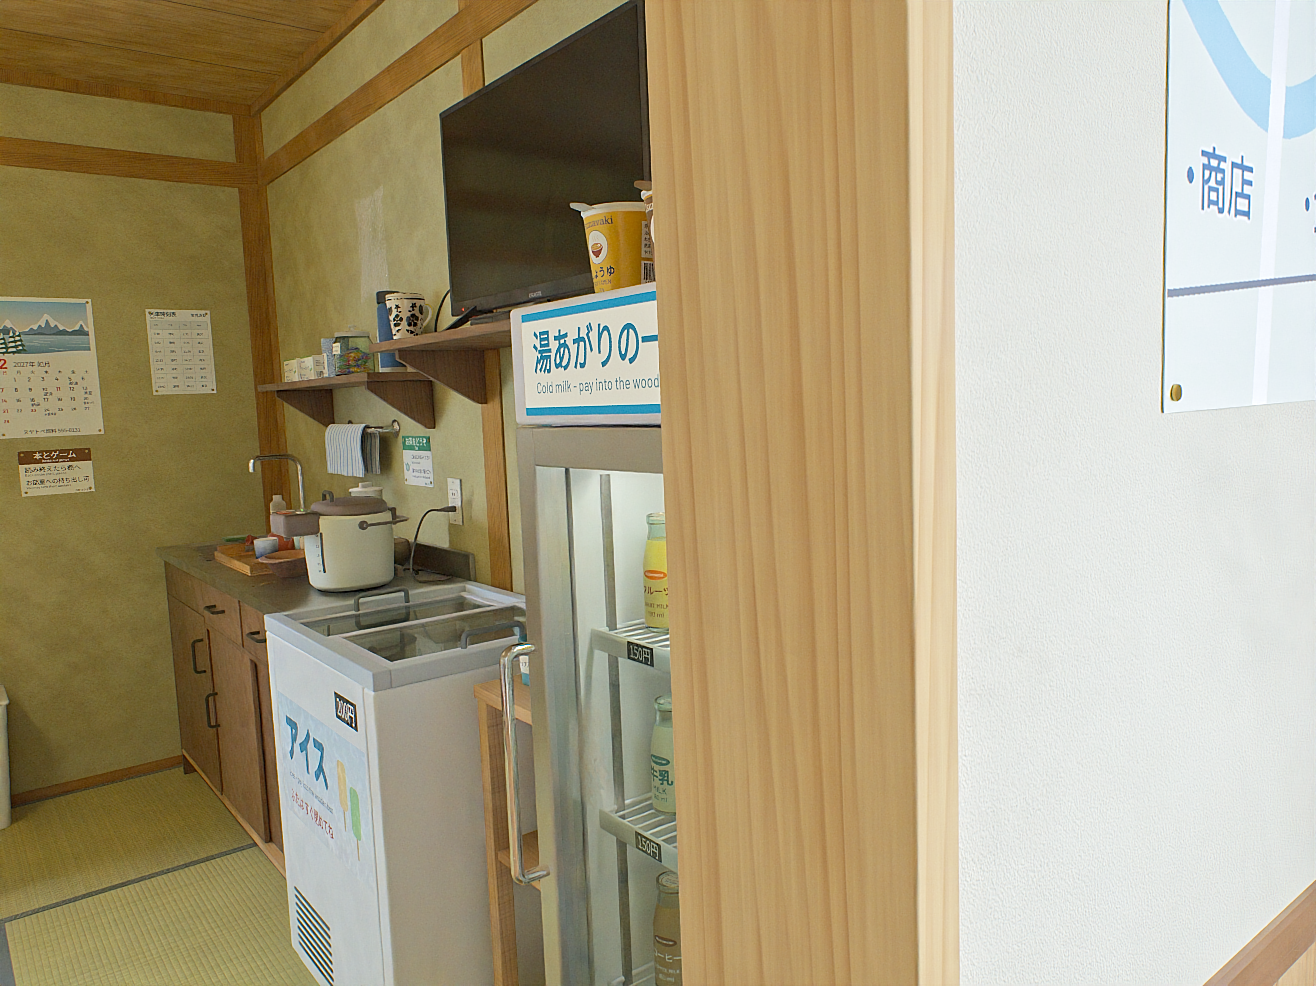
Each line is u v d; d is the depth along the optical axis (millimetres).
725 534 419
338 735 1740
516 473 2231
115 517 3324
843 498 363
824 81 352
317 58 2952
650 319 901
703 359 419
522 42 2036
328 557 2313
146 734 3423
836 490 366
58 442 3207
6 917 2452
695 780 452
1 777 2966
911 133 326
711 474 422
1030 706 417
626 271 1069
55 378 3190
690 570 440
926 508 343
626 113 1534
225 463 3536
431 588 2286
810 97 358
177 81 3221
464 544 2482
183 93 3343
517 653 1112
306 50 2989
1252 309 535
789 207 371
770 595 400
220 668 2813
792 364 378
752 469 401
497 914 1619
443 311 2452
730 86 390
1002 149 380
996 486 391
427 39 2364
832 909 388
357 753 1667
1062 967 448
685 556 442
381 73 2596
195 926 2374
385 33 2570
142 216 3323
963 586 381
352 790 1707
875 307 343
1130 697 474
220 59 3036
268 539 2817
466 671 1688
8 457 3123
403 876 1631
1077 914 454
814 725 387
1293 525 596
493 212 1901
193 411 3459
